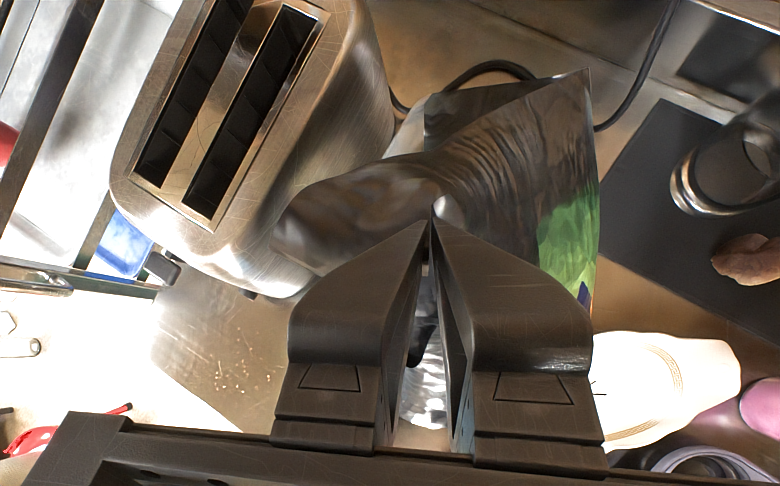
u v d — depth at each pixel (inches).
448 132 15.27
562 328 2.61
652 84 15.68
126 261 28.68
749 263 13.86
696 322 15.58
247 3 12.79
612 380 16.16
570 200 11.75
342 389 2.93
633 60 15.37
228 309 20.69
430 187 5.38
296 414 2.86
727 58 13.37
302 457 2.71
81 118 23.14
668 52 14.32
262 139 11.92
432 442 18.29
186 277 21.26
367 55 12.27
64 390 68.20
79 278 22.33
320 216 5.37
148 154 13.27
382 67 13.88
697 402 15.16
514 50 16.88
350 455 2.77
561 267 11.66
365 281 3.49
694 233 15.39
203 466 2.80
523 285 3.08
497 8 16.71
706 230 15.29
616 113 14.37
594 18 14.72
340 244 5.33
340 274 3.66
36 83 23.88
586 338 2.57
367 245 5.24
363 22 11.58
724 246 14.81
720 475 15.12
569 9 14.95
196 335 21.22
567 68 16.41
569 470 2.35
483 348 2.72
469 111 14.80
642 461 16.20
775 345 14.96
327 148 13.06
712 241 15.25
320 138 12.43
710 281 15.31
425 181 5.58
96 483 2.92
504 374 2.77
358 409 2.80
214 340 20.96
